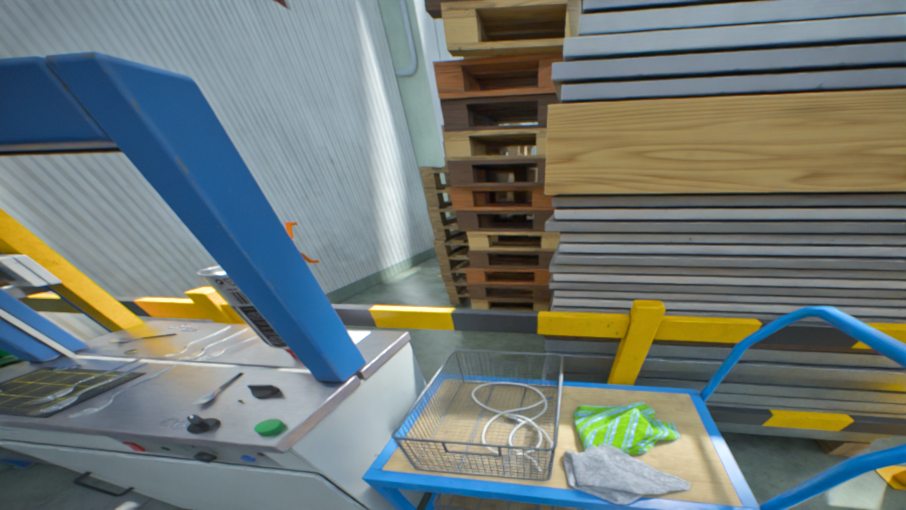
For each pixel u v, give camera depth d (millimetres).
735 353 699
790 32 468
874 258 717
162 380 635
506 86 1778
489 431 723
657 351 1011
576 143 601
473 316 813
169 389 606
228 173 370
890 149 552
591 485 555
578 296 895
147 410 550
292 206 2520
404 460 651
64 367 680
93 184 1488
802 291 793
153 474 726
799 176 598
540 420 754
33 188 1328
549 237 2018
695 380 1108
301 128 2513
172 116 314
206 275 520
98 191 1506
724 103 532
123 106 290
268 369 677
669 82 528
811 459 1339
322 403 562
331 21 2658
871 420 955
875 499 1170
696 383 1105
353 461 675
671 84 529
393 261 4025
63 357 726
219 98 1937
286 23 2286
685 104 539
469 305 3070
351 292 3319
